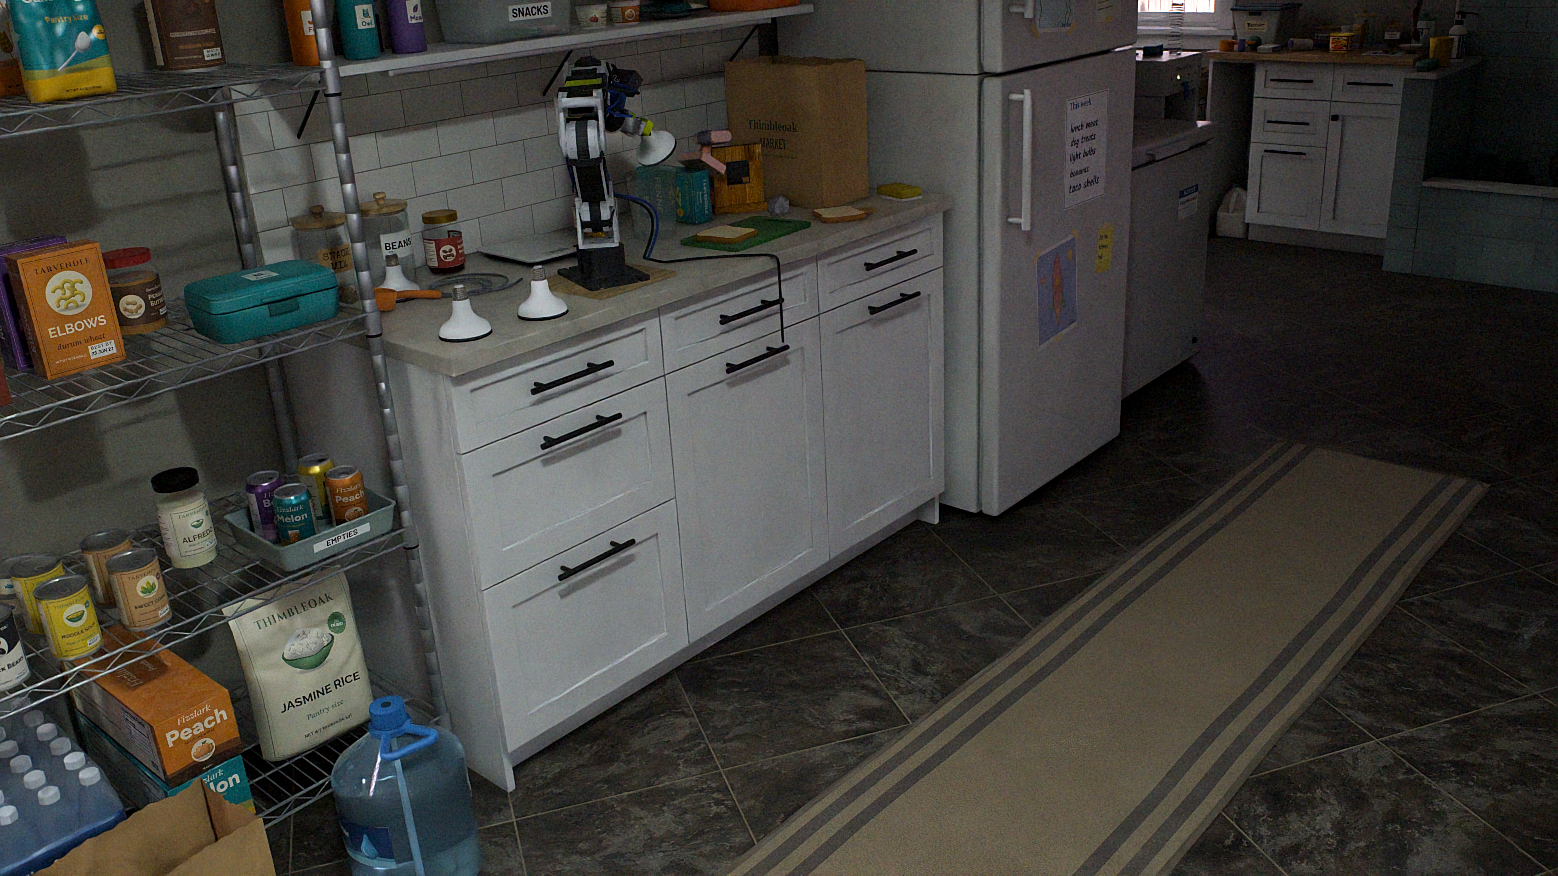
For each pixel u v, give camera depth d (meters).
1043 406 3.496
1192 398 4.277
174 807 1.999
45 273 1.890
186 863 1.842
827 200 3.079
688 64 3.239
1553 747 2.438
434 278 2.664
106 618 2.411
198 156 2.366
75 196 2.217
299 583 2.188
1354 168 5.718
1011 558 3.293
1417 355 4.550
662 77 3.182
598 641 2.585
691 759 2.570
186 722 2.091
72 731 2.403
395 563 2.517
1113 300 3.687
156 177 2.316
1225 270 5.728
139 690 2.153
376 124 2.618
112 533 2.115
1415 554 3.179
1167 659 2.803
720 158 3.052
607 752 2.607
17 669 1.880
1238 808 2.334
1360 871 2.161
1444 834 2.232
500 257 2.783
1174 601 3.036
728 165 3.062
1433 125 5.329
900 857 2.259
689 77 3.250
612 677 2.626
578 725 2.695
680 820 2.395
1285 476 3.651
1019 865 2.223
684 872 2.261
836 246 2.852
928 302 3.229
